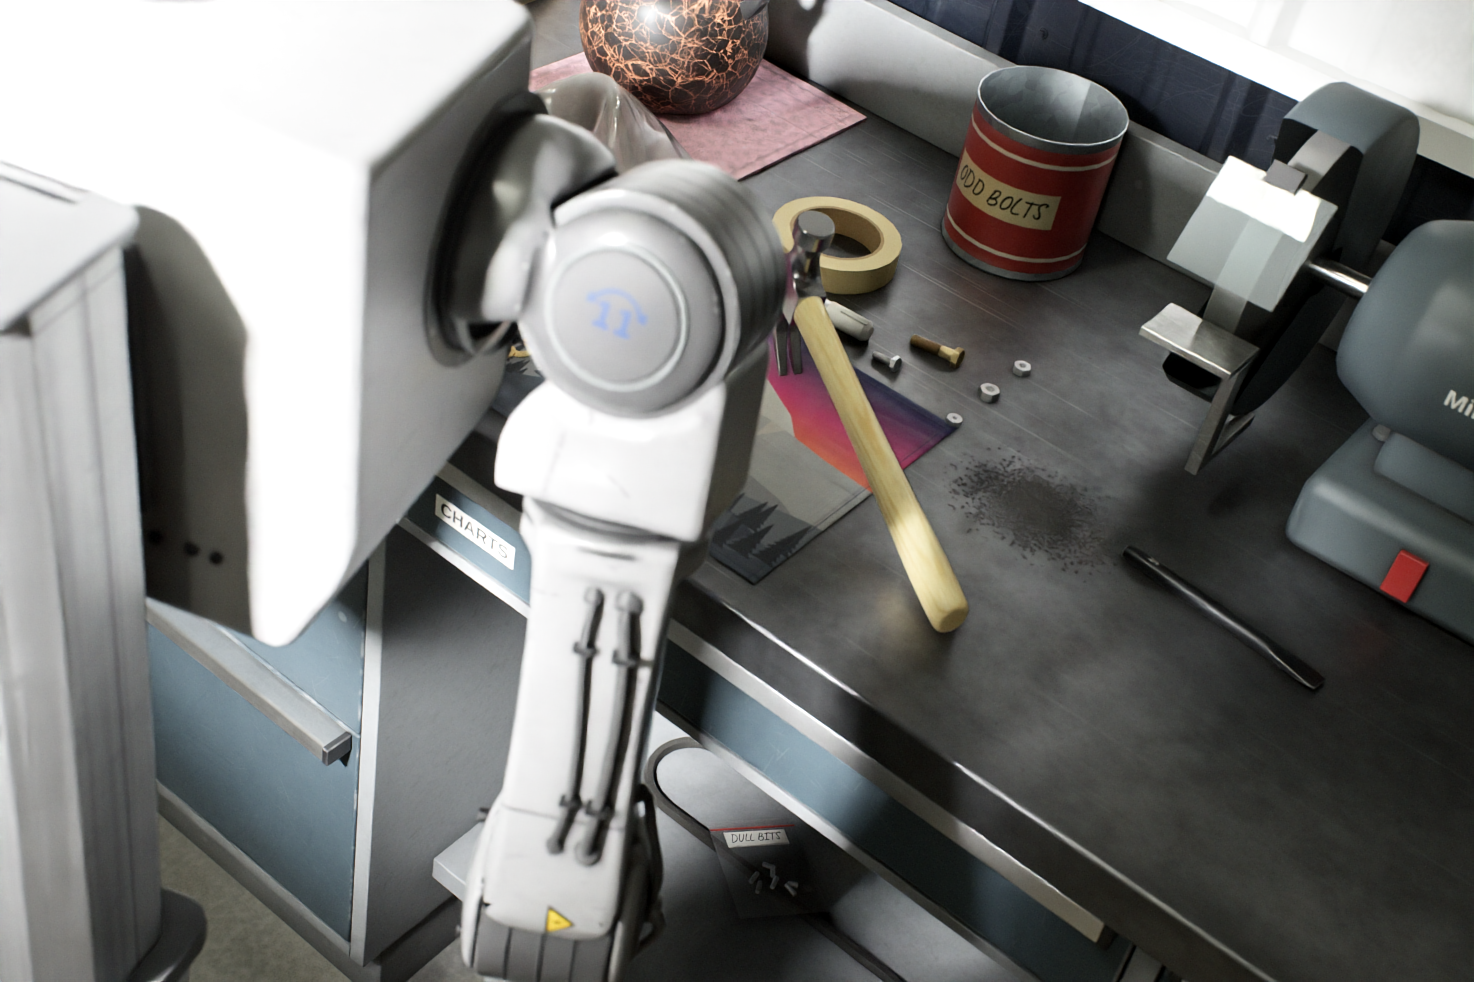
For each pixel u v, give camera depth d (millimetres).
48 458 699
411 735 1745
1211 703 1243
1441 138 1473
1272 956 1093
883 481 1292
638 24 1633
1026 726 1200
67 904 864
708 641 1269
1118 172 1641
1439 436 1286
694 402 784
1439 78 1476
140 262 745
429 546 1501
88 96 705
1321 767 1215
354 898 1862
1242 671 1271
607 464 804
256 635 857
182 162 707
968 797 1172
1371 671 1292
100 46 718
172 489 818
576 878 896
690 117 1714
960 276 1590
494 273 773
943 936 1943
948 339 1516
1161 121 1638
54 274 667
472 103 758
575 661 849
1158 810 1164
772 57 1829
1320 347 1590
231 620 856
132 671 826
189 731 1931
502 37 778
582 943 912
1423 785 1218
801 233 1359
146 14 741
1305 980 1085
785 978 1873
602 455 803
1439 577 1311
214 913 2061
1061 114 1628
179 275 741
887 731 1193
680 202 764
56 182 735
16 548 719
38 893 851
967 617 1268
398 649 1644
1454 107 1477
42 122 720
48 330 670
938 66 1711
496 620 1761
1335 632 1317
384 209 709
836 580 1276
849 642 1232
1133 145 1621
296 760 1811
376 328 741
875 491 1300
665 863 1956
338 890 1877
